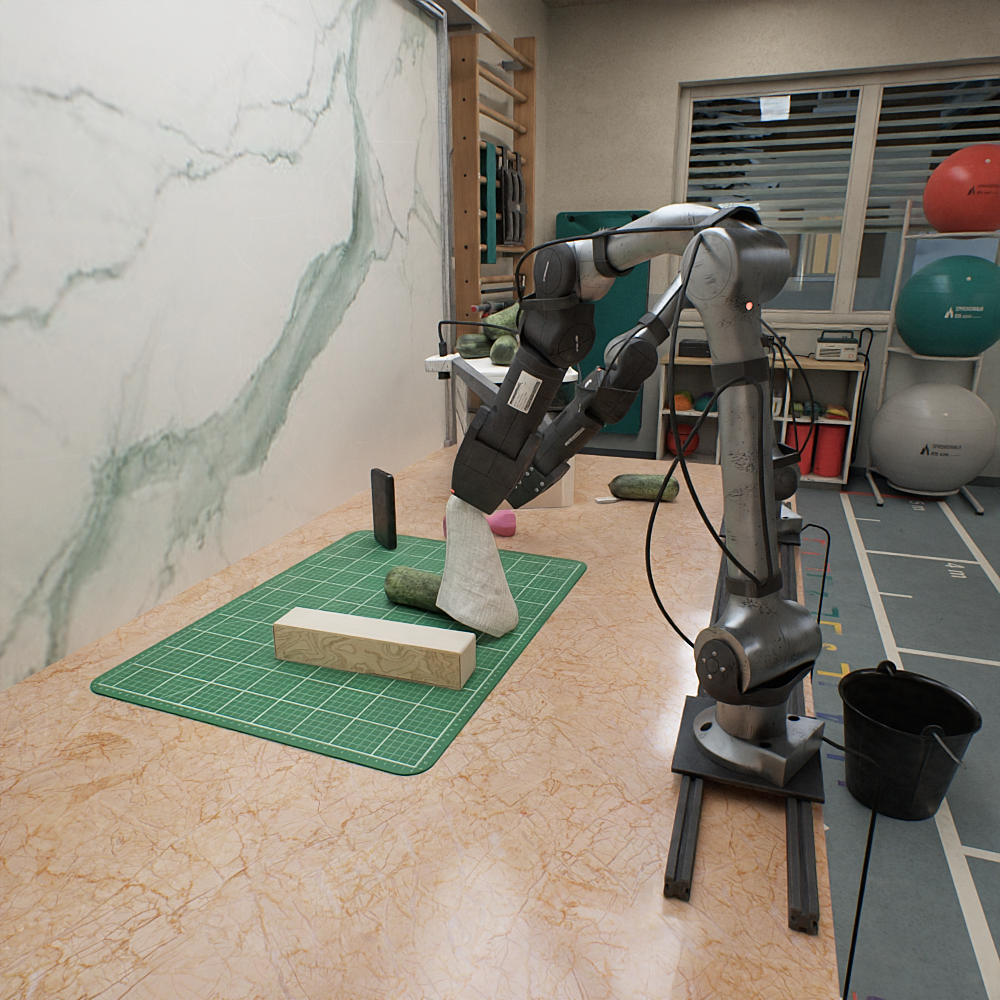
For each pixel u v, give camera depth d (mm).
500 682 909
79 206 929
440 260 1935
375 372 1667
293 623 943
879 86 4333
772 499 689
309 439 1447
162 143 1042
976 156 3755
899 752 1786
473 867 633
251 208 1227
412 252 1782
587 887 613
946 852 1763
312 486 1472
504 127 4107
